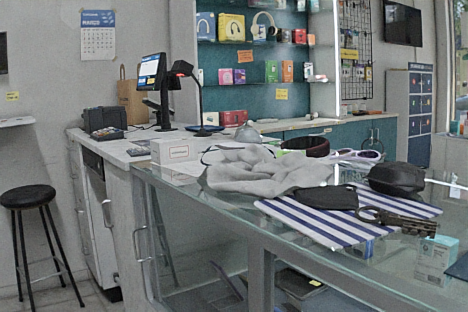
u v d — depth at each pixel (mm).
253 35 2565
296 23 2839
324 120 2753
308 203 651
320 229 546
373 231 525
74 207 2163
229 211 671
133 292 1304
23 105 1912
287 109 2916
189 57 2136
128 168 1085
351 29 3202
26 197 1701
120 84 2122
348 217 586
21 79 1881
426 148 3682
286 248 521
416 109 3467
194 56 2084
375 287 396
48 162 2040
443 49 4003
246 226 600
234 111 2475
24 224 2005
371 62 3385
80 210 2051
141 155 1159
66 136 2077
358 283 415
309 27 2899
